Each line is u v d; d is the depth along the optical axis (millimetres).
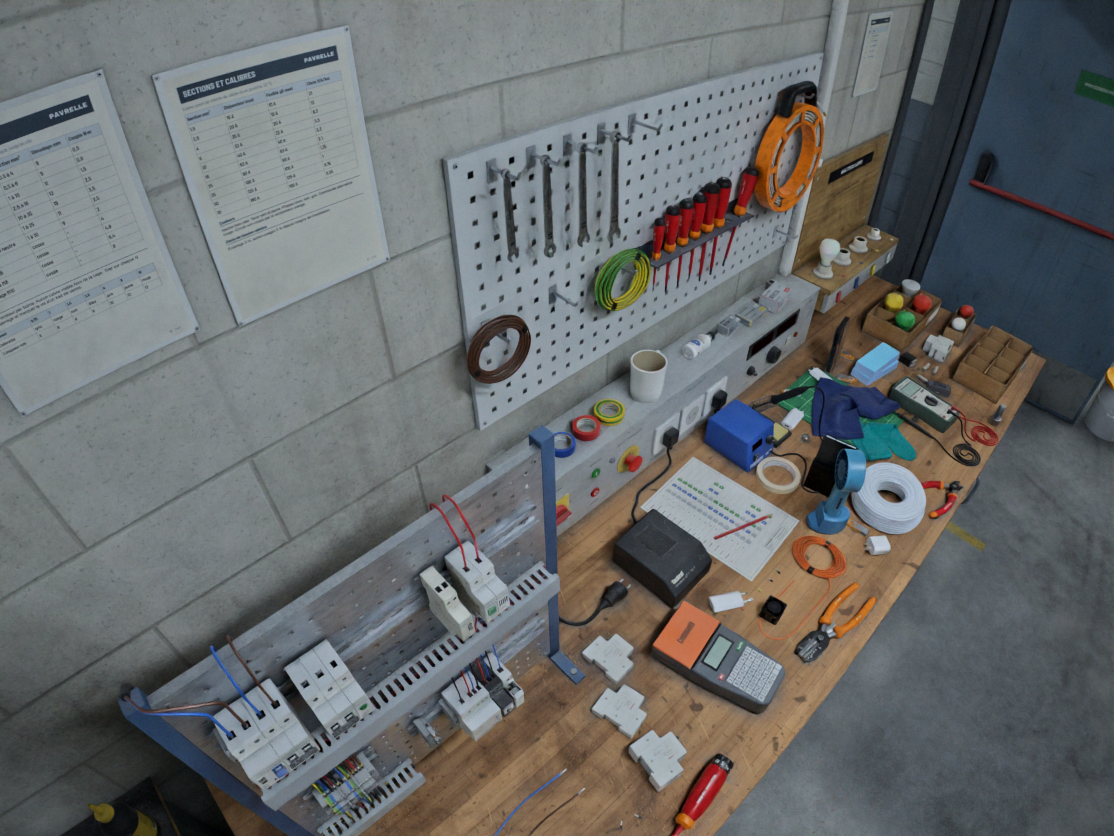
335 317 876
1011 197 2540
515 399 1240
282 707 616
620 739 1076
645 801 997
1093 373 2724
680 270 1372
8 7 446
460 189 899
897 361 1807
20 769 820
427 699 922
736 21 1143
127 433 734
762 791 1781
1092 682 1945
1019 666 2022
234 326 773
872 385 1767
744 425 1529
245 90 635
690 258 1384
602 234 1172
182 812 1116
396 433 1077
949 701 1952
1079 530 2444
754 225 1567
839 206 1884
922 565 2357
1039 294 2739
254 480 912
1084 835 1575
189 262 692
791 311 1709
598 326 1312
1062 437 2858
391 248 884
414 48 751
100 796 969
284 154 704
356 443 1023
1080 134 2274
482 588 748
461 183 895
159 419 758
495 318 1036
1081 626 2114
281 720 609
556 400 1365
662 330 1531
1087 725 1833
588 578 1321
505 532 819
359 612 700
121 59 536
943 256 2981
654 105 1090
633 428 1390
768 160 1358
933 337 1879
